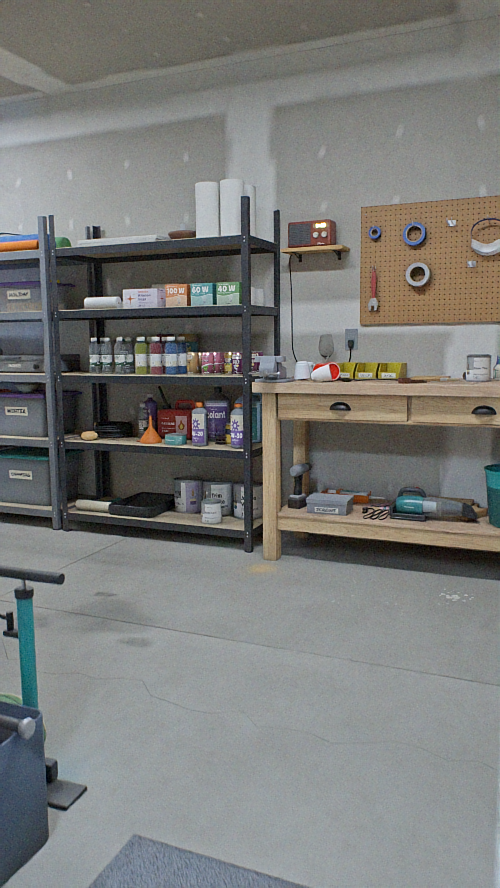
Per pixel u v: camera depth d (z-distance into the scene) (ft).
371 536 11.256
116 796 5.792
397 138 11.974
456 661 8.141
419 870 4.950
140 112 13.789
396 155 12.017
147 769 6.153
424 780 5.956
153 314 12.525
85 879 4.901
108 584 10.855
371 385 10.712
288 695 7.406
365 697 7.346
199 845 5.219
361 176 12.291
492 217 11.485
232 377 12.082
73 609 9.856
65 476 13.744
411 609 9.718
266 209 13.040
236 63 12.903
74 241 14.773
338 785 5.903
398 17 11.155
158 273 14.097
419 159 11.880
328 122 12.393
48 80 13.662
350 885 4.821
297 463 13.085
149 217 14.012
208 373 12.392
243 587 10.657
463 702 7.223
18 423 14.300
